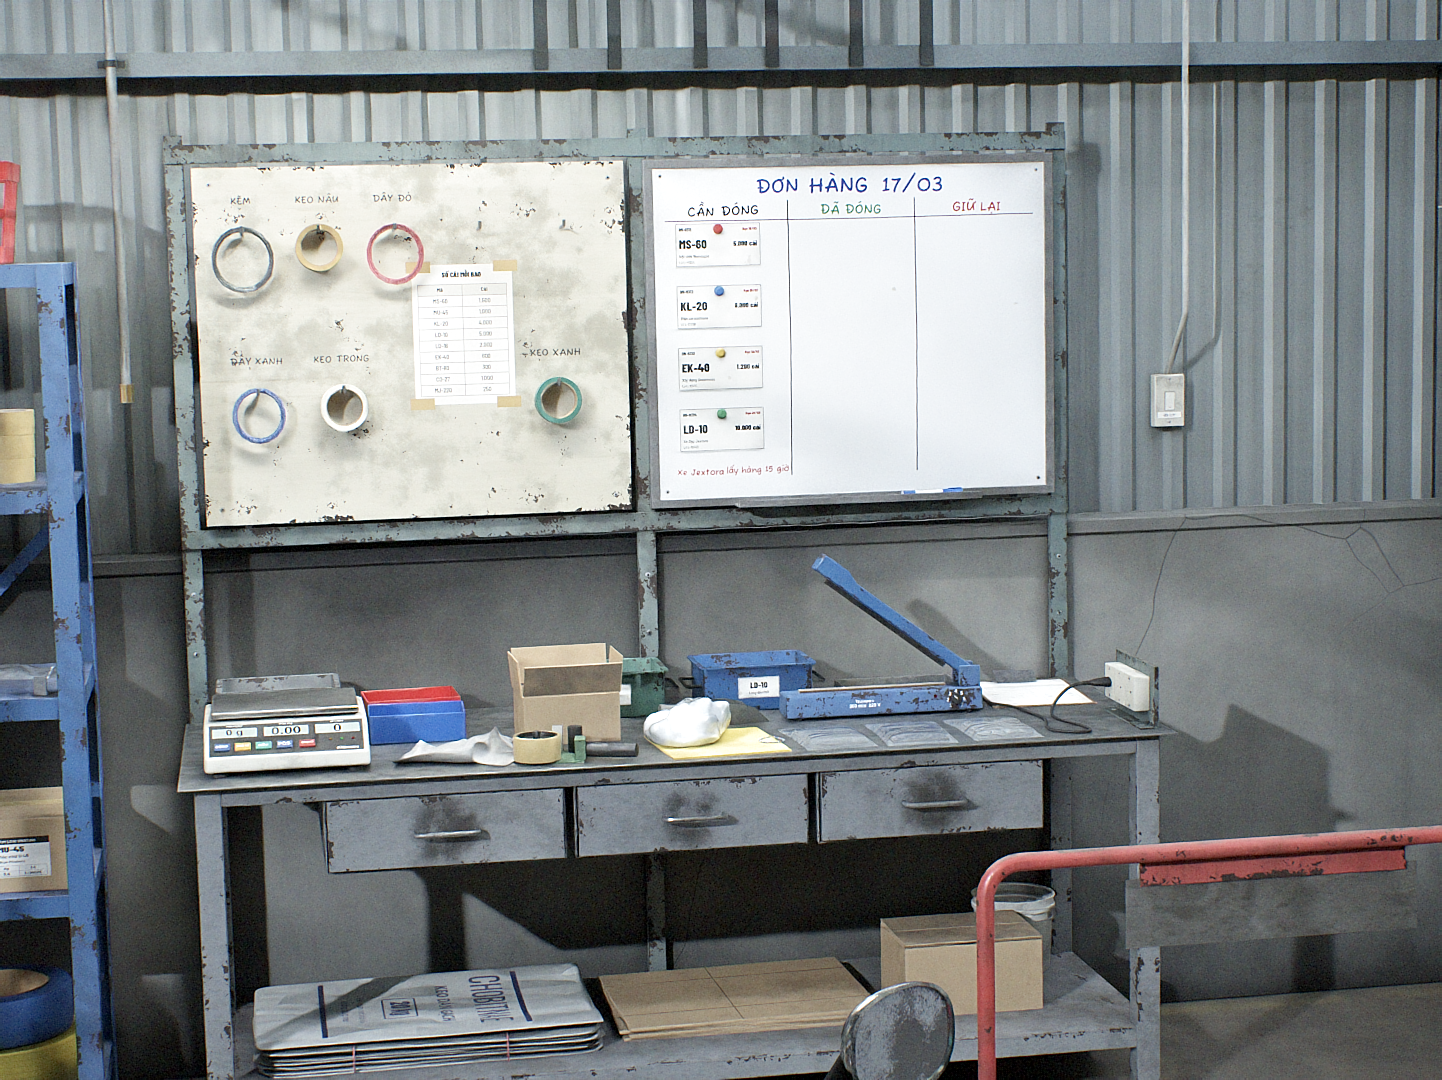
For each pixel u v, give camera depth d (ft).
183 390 18.232
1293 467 20.251
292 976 18.936
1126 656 18.025
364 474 18.443
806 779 17.118
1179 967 20.156
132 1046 18.787
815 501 18.844
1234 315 19.983
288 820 18.800
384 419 18.424
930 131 19.439
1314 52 19.509
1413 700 20.248
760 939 19.532
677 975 18.793
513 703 18.994
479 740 17.019
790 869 19.511
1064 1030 17.631
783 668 18.510
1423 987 20.437
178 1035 18.837
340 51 18.250
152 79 18.401
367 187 18.219
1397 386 20.324
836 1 19.202
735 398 18.852
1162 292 19.900
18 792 17.876
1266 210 19.960
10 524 18.583
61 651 16.799
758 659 19.035
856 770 17.146
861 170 18.824
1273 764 20.102
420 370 18.428
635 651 19.110
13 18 18.193
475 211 18.370
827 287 18.878
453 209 18.341
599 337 18.627
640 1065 17.090
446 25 18.723
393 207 18.266
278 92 18.567
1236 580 19.876
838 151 18.840
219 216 18.063
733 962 19.515
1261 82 19.849
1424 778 20.339
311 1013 17.719
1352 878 12.282
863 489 19.098
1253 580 19.900
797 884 19.534
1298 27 19.851
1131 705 17.624
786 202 18.754
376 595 18.727
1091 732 17.456
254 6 18.470
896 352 19.024
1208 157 19.842
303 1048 17.087
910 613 19.448
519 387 18.567
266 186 18.096
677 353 18.739
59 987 17.584
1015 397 19.223
